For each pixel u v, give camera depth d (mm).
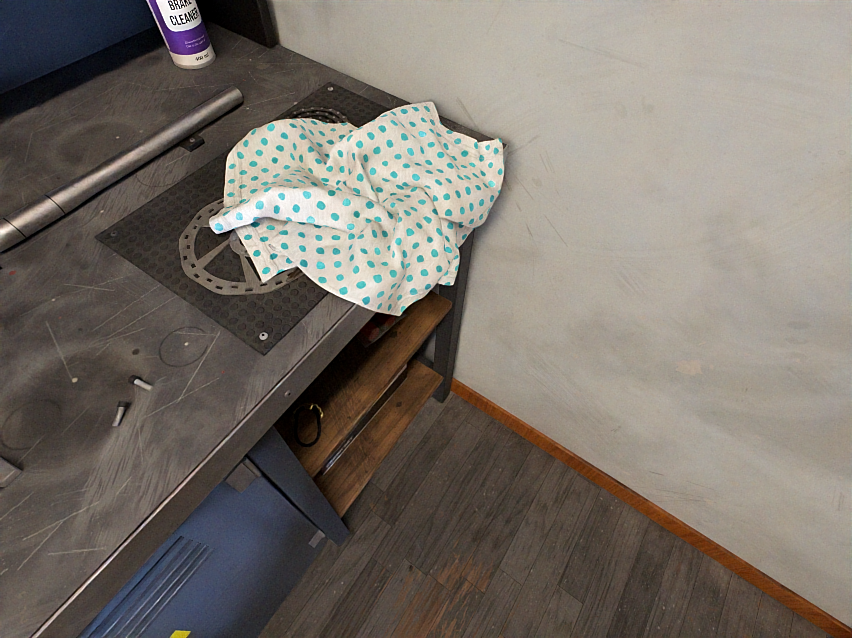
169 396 415
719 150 491
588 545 1121
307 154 547
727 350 667
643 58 473
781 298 566
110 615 432
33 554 347
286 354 441
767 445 755
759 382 674
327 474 1033
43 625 326
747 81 438
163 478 377
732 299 605
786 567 973
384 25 623
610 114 529
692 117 484
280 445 553
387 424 1099
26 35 646
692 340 691
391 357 825
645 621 1042
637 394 857
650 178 554
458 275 824
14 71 654
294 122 558
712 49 436
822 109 422
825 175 454
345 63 710
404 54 636
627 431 962
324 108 640
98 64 702
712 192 525
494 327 981
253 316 460
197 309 465
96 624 423
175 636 576
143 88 673
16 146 595
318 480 1025
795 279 540
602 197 610
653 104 497
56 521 359
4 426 398
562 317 827
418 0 570
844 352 569
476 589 1066
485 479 1199
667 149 520
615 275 689
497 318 951
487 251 821
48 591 334
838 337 560
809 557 902
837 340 564
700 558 1113
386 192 548
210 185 562
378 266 487
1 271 488
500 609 1046
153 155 578
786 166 467
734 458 825
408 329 858
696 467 910
